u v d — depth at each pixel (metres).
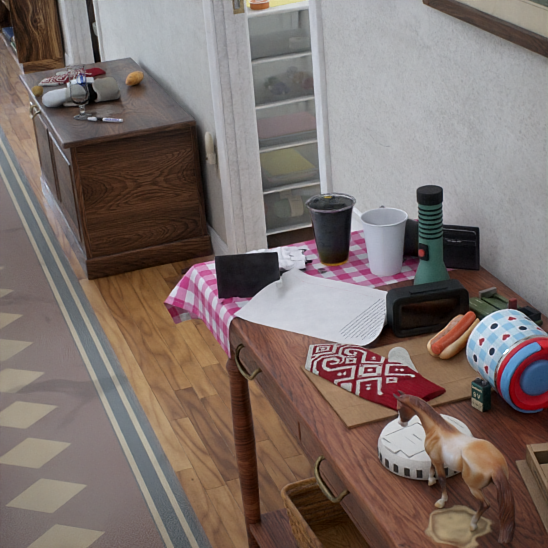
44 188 5.116
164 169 4.308
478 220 2.360
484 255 2.367
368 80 2.747
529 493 1.671
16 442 3.408
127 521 3.032
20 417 3.530
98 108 4.481
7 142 5.892
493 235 2.312
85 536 2.989
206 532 2.972
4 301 4.255
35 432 3.448
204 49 4.064
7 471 3.278
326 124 3.059
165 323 4.012
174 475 3.200
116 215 4.315
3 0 7.206
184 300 2.451
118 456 3.303
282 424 3.392
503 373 1.820
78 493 3.159
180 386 3.628
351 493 1.739
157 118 4.314
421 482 1.717
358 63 2.783
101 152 4.210
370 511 1.673
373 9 2.636
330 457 1.802
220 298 2.295
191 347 3.846
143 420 3.463
